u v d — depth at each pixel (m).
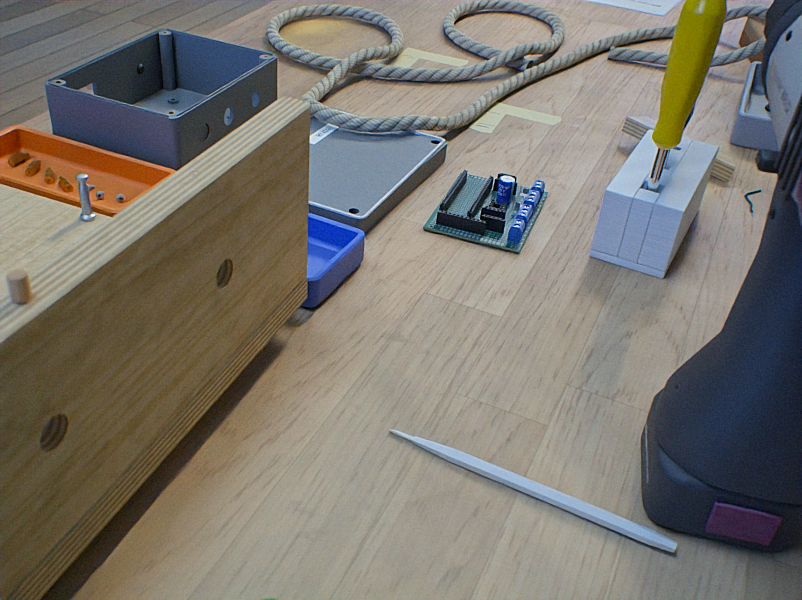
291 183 0.385
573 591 0.330
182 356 0.337
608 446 0.393
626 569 0.340
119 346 0.294
